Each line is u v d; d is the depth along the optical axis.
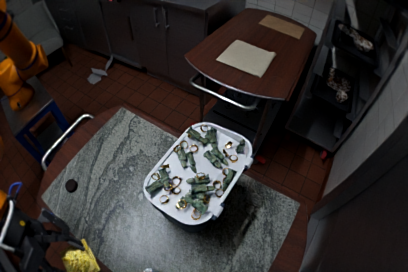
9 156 1.617
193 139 0.623
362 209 0.853
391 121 0.777
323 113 1.748
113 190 0.726
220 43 1.228
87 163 0.781
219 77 1.055
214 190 0.544
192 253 0.617
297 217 0.681
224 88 2.097
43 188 0.711
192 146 0.610
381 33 1.107
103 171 0.765
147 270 0.496
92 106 1.963
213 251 0.622
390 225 0.558
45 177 0.739
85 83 2.155
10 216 0.224
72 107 1.960
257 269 0.585
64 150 0.813
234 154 0.598
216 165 0.566
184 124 1.851
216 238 0.646
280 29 1.365
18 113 1.013
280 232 0.652
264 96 0.998
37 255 0.220
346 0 1.162
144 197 0.717
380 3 0.996
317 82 1.449
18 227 0.247
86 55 2.458
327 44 1.055
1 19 0.481
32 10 1.826
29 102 1.057
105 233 0.638
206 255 0.614
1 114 1.928
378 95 1.054
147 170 0.774
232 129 1.639
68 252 0.328
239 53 1.168
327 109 1.777
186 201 0.509
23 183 1.479
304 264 1.156
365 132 1.091
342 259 0.769
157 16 1.490
